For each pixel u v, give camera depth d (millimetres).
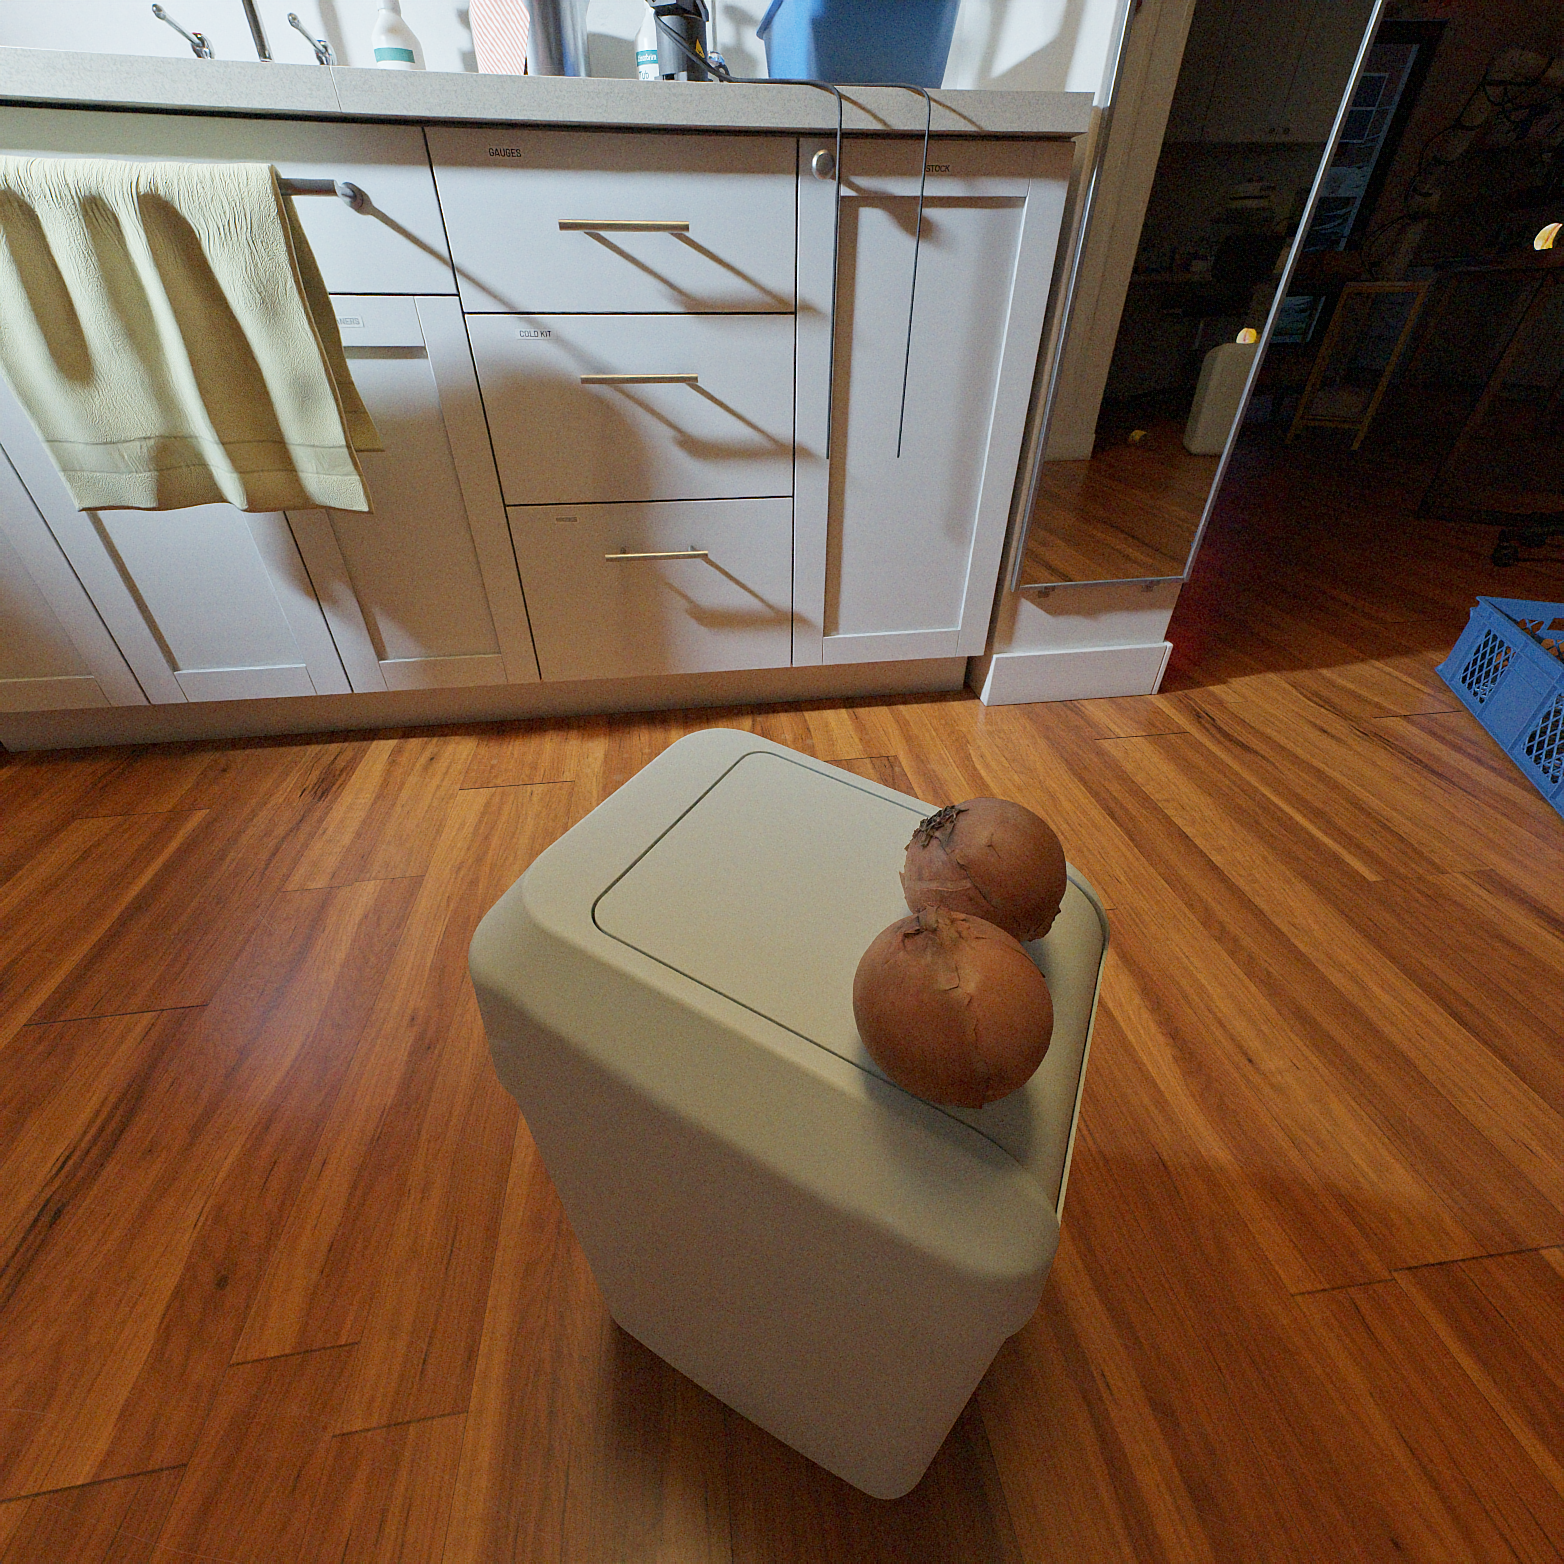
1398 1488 522
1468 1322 603
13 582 1109
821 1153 286
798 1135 289
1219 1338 591
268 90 836
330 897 1011
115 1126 740
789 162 949
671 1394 561
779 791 427
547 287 987
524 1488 519
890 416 1143
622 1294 511
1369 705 1469
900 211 1000
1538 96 5254
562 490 1132
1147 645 1443
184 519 1091
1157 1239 651
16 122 842
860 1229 284
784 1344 399
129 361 887
